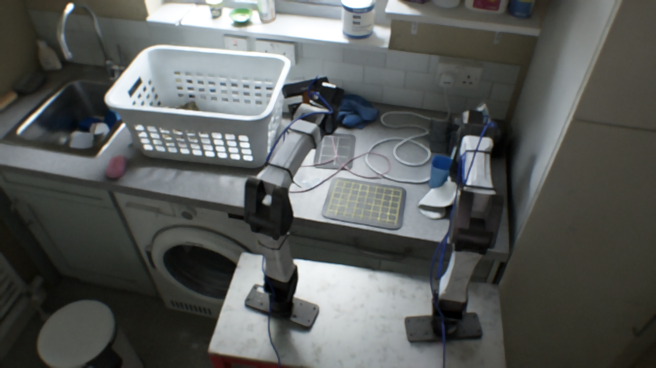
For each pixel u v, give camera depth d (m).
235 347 1.244
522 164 1.471
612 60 0.959
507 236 1.391
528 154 1.414
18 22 1.868
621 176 1.149
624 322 1.538
